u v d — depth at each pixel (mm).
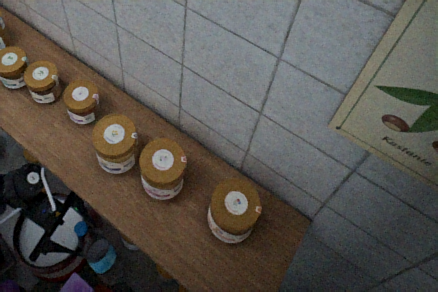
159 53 754
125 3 720
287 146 681
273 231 766
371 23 436
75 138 877
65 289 1092
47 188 828
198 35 644
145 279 1196
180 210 787
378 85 476
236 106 702
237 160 824
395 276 723
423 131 476
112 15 775
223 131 786
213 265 729
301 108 597
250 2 528
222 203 704
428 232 592
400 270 701
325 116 575
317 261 884
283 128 656
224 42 614
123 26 775
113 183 818
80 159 848
